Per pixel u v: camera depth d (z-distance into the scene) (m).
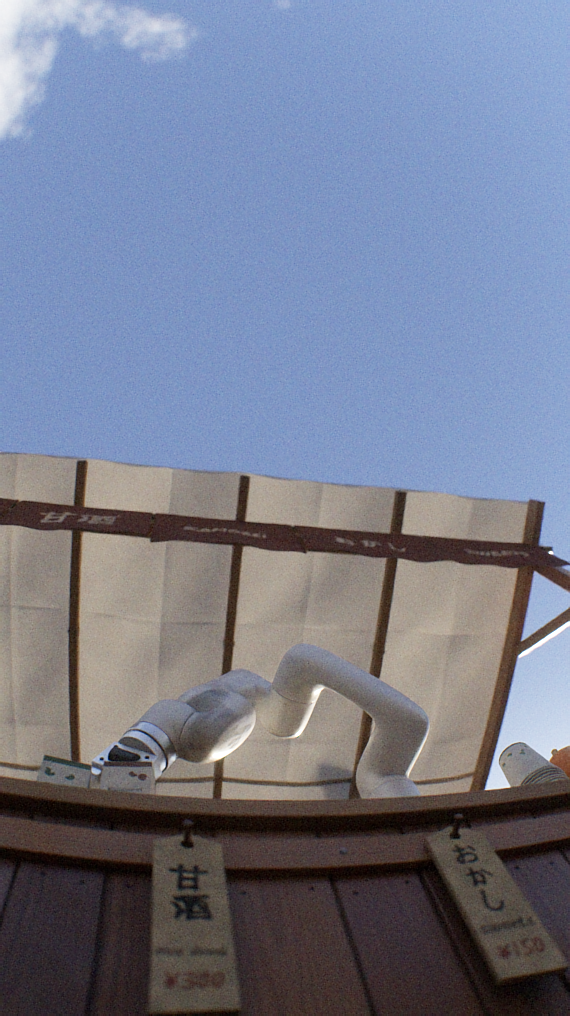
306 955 0.405
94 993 0.346
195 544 1.841
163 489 1.791
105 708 1.861
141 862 0.476
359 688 0.924
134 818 0.547
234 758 1.974
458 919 0.456
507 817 0.616
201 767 1.954
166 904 0.418
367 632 2.000
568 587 1.720
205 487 1.833
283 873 0.501
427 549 1.694
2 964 0.350
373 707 0.900
